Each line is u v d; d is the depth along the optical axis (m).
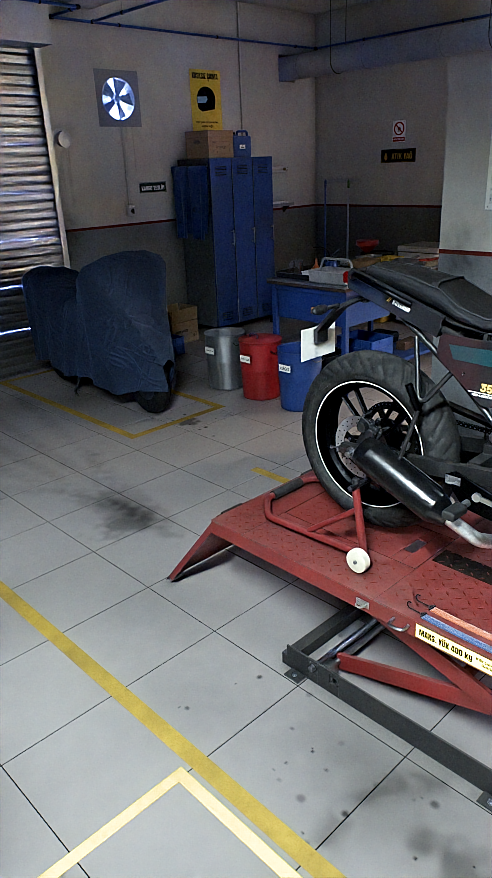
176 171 7.006
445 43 6.353
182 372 6.203
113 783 2.085
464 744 2.170
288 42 7.774
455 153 3.810
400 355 5.809
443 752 2.079
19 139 5.899
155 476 4.132
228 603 2.909
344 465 2.478
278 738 2.220
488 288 3.894
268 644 2.651
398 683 2.261
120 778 2.101
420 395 1.991
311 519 2.539
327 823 1.932
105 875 1.818
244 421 4.955
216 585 3.036
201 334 7.561
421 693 2.197
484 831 1.893
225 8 7.079
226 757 2.157
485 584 2.114
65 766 2.152
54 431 4.916
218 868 1.823
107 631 2.766
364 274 2.084
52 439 4.771
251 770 2.108
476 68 3.601
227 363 5.554
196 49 6.952
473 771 2.013
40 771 2.138
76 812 1.998
